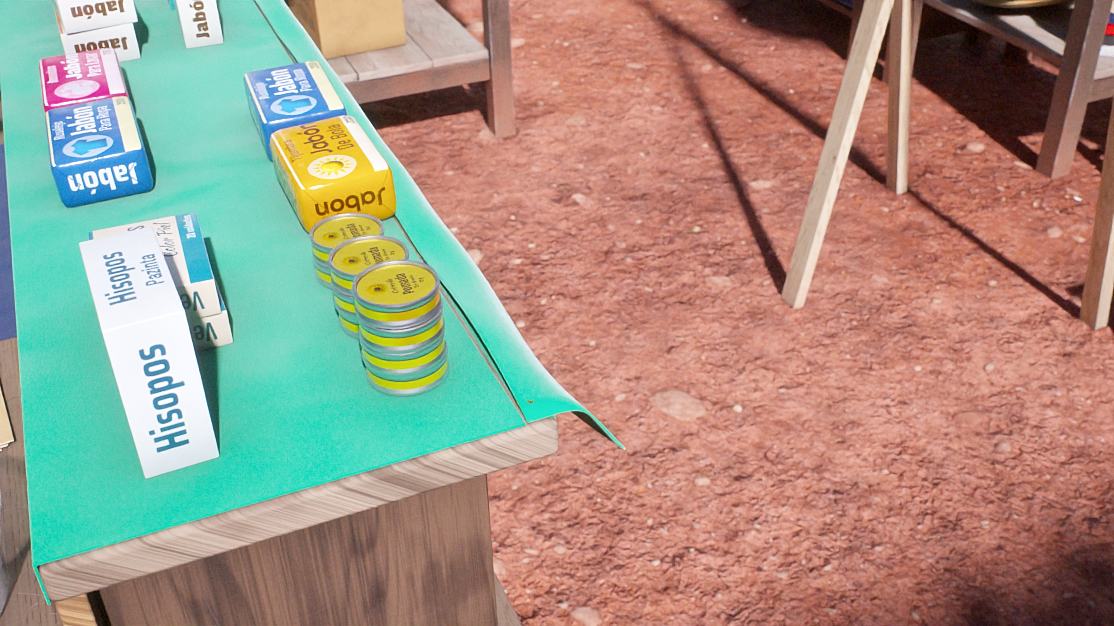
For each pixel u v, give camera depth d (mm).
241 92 922
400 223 736
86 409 587
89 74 884
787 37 3587
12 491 822
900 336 2251
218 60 981
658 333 2285
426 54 2912
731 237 2585
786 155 2917
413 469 550
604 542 1811
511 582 1747
